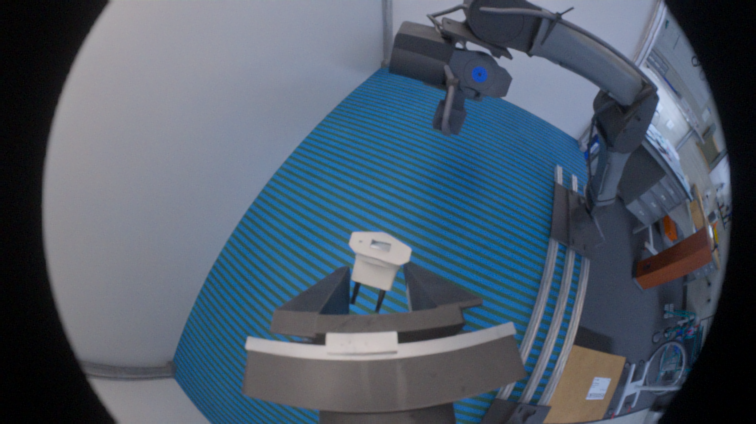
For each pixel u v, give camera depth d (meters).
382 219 0.483
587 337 0.845
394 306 0.399
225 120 0.334
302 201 0.509
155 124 0.189
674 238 0.774
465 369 0.052
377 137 0.594
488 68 0.179
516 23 0.123
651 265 0.756
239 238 0.467
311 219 0.487
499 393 0.289
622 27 0.164
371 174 0.538
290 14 0.315
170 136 0.229
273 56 0.355
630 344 0.681
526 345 0.323
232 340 0.351
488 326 0.369
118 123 0.115
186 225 0.327
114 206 0.145
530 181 0.521
